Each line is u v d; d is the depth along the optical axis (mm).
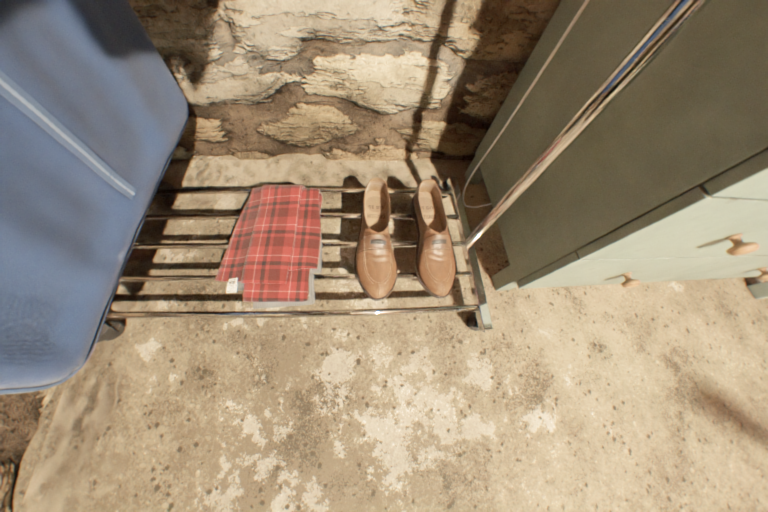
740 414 578
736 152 218
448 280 545
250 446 473
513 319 645
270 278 487
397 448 497
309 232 542
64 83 275
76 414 459
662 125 280
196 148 764
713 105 232
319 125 722
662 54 274
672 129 270
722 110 226
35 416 442
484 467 492
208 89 583
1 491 370
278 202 558
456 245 631
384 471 476
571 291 698
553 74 445
